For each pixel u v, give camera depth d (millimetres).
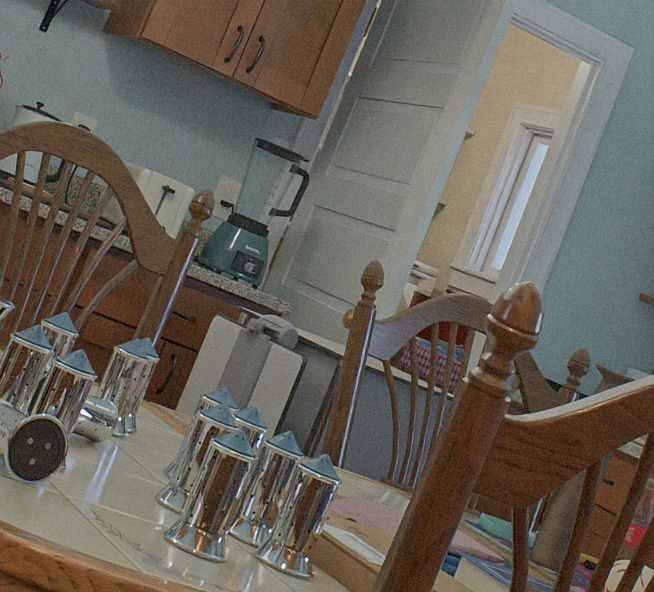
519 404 5358
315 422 3625
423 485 1181
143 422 2172
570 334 5596
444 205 7433
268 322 3748
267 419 3595
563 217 5548
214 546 1472
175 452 2024
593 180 5617
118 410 1961
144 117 4904
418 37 4850
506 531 2528
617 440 1216
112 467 1734
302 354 3606
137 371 1971
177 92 4948
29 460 1464
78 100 4814
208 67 4651
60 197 2539
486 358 1176
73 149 2560
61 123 2555
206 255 4536
